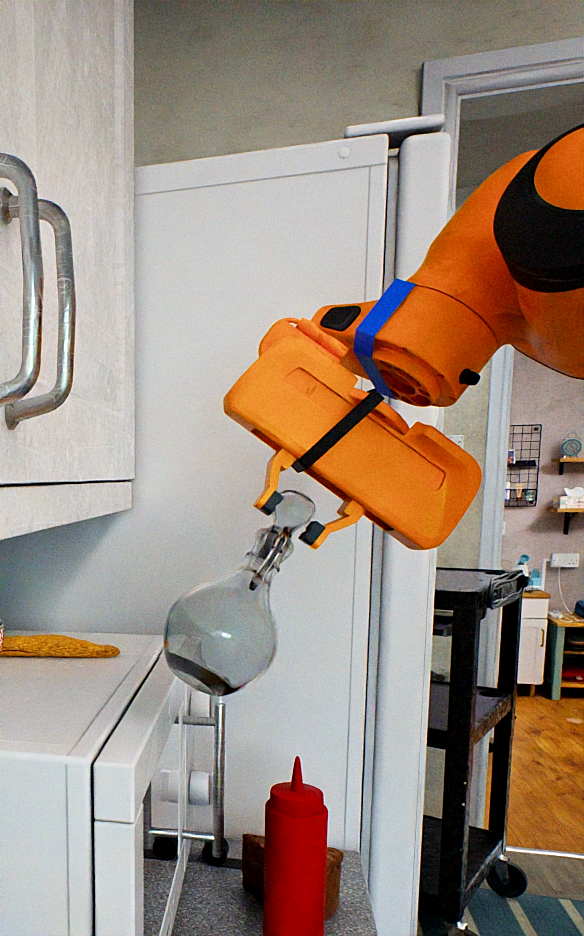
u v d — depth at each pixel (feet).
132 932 1.867
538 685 16.915
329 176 2.958
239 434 3.184
